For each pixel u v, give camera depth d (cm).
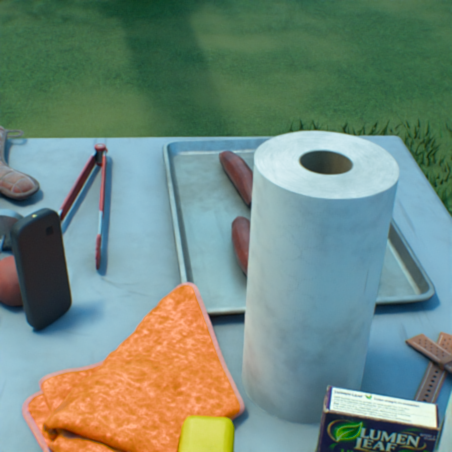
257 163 55.5
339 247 53.8
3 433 61.8
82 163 102.7
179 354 69.0
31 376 67.6
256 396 65.0
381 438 56.0
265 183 54.0
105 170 97.2
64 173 100.1
